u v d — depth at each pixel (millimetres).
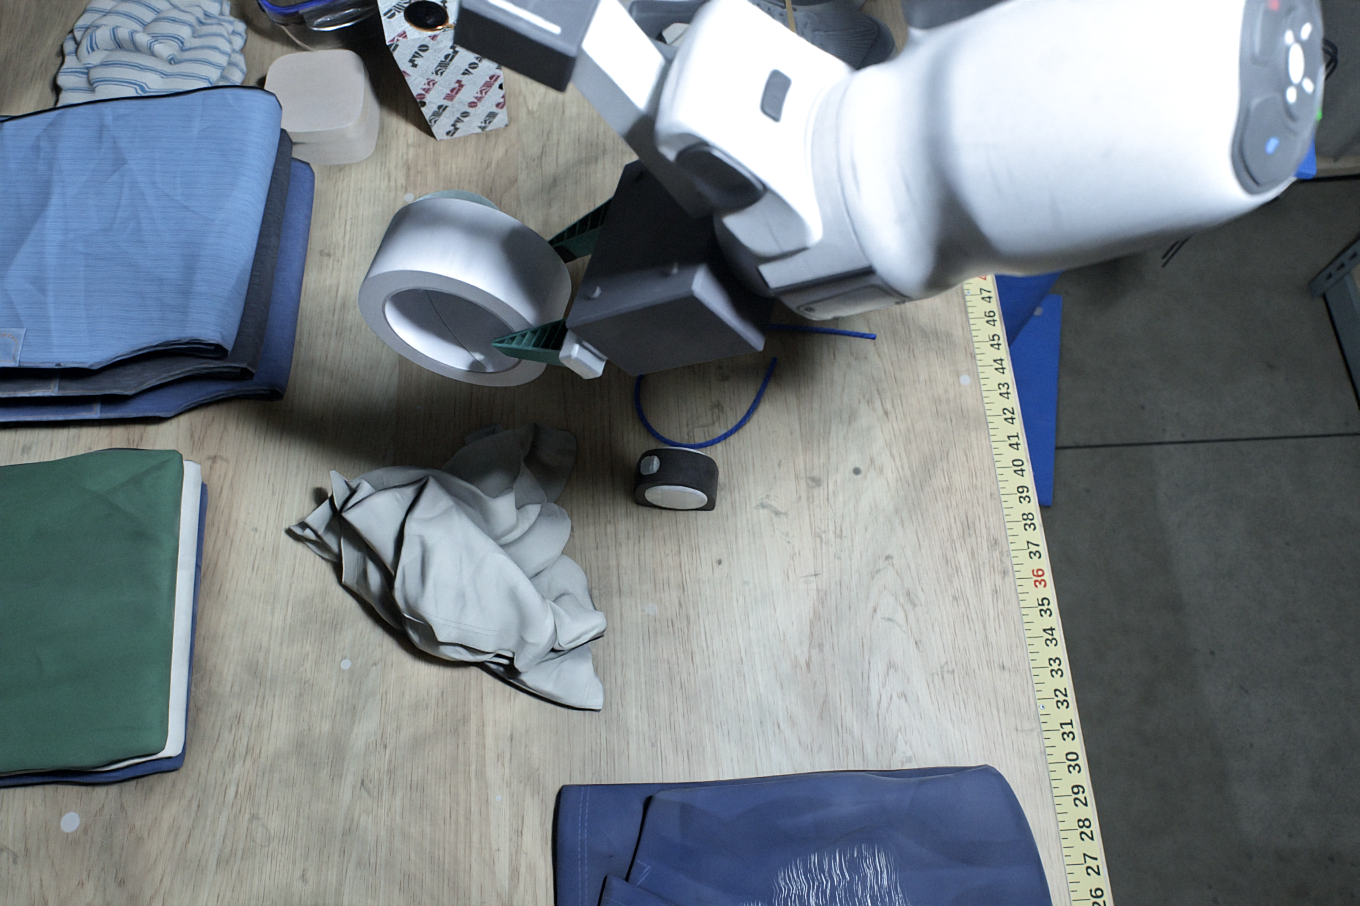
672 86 328
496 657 775
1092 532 1751
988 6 303
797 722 783
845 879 722
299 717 785
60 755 701
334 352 905
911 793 712
